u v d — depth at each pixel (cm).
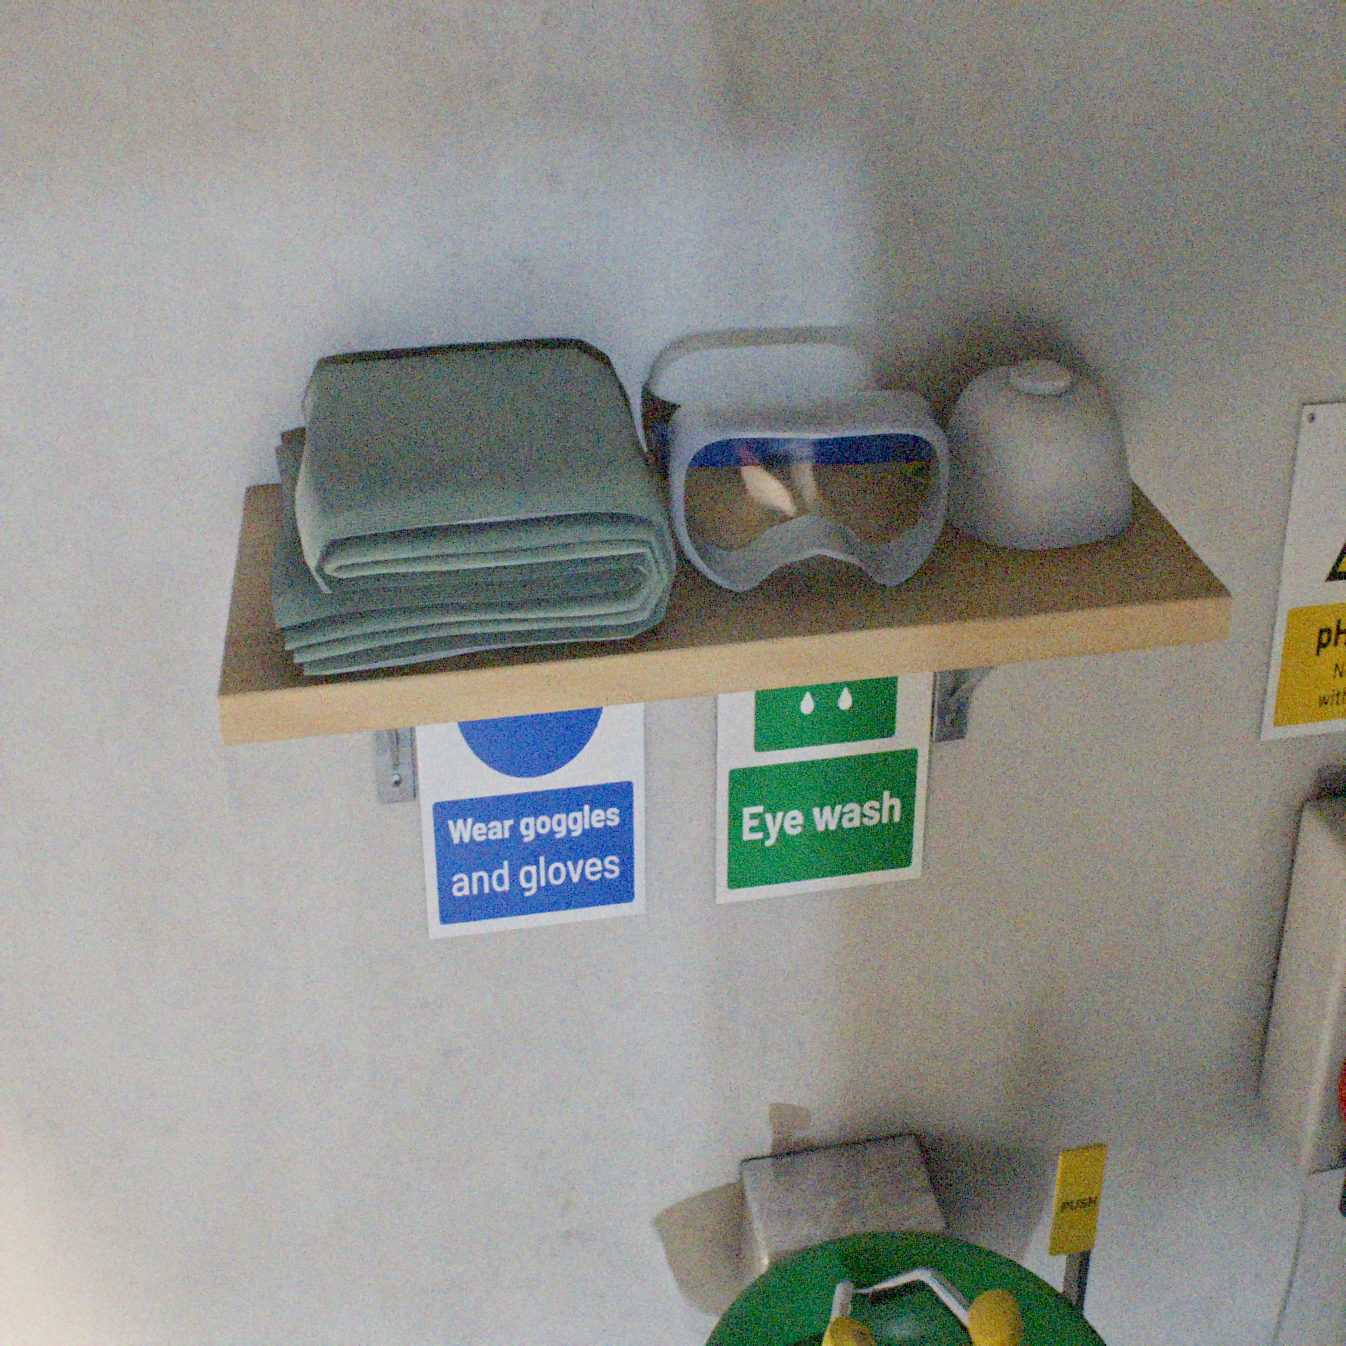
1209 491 111.1
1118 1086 128.0
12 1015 108.3
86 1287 117.0
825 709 111.1
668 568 83.3
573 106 94.8
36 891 105.5
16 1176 112.7
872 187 99.7
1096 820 118.8
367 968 112.0
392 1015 113.6
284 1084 114.0
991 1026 123.5
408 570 79.3
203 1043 111.7
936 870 117.7
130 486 97.6
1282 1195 135.8
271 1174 116.4
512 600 81.4
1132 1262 135.0
